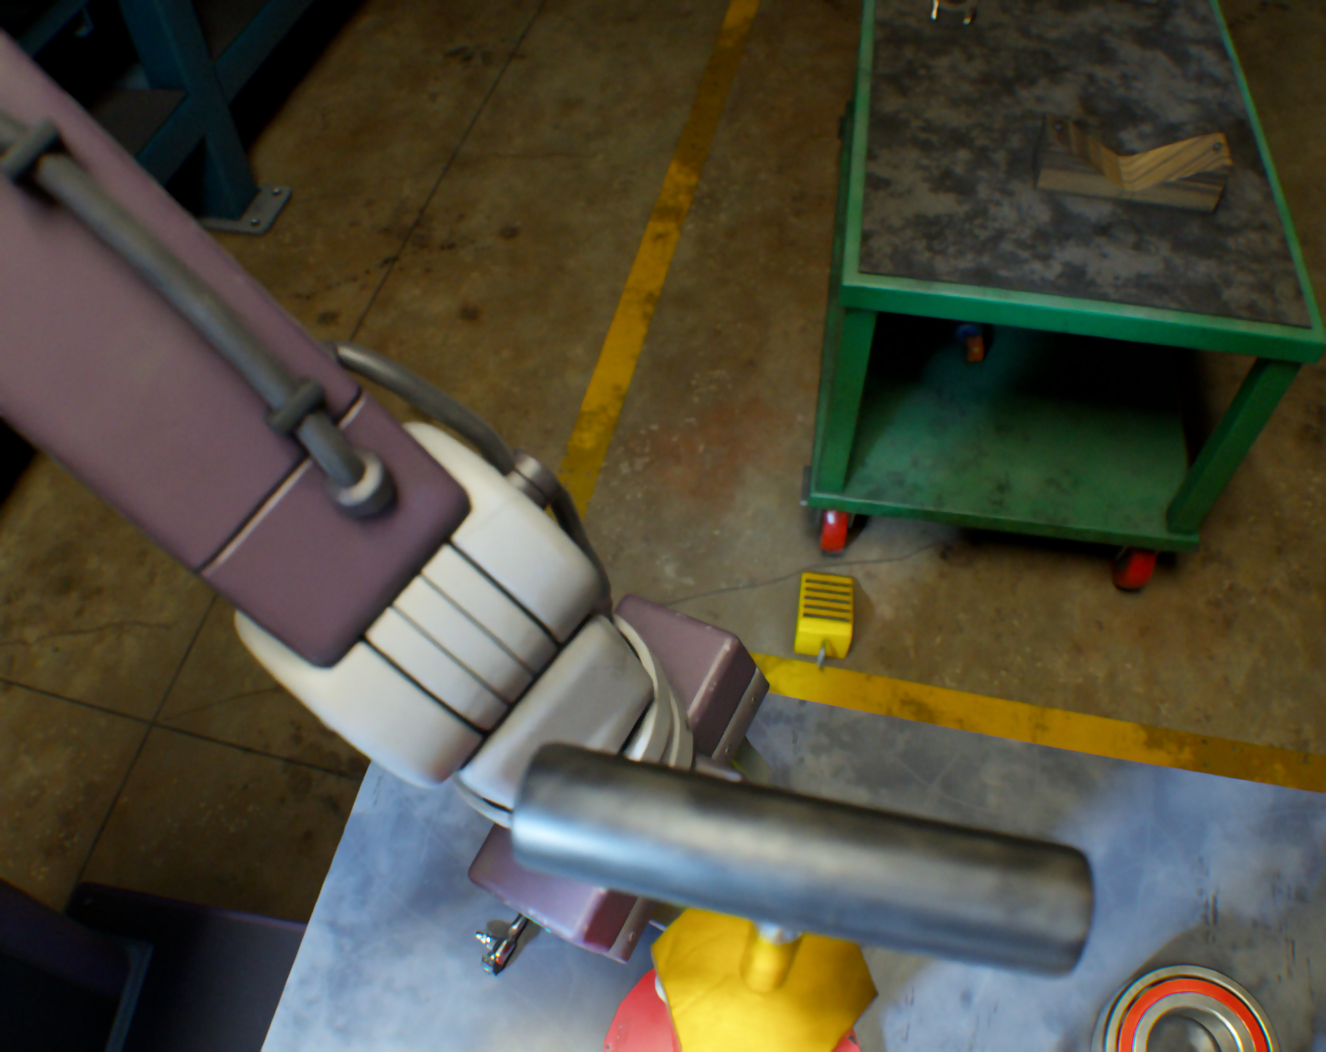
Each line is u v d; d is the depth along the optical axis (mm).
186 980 1164
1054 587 1722
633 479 1866
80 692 1649
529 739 260
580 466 1884
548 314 2100
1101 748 1559
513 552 232
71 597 1752
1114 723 1582
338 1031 450
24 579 1774
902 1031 446
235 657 1682
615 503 1838
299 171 2390
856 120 1432
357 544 216
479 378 2009
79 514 1851
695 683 354
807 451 1892
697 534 1798
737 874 177
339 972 465
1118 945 463
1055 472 1606
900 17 1577
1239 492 1820
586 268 2173
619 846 180
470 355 2043
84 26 1765
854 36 2652
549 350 2045
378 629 224
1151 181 1298
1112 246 1275
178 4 1906
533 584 236
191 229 191
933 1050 441
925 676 1638
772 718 533
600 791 183
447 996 459
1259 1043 418
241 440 201
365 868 493
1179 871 481
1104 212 1312
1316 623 1667
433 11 2773
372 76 2602
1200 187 1282
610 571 1761
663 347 2042
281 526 208
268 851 1500
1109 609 1695
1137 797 503
